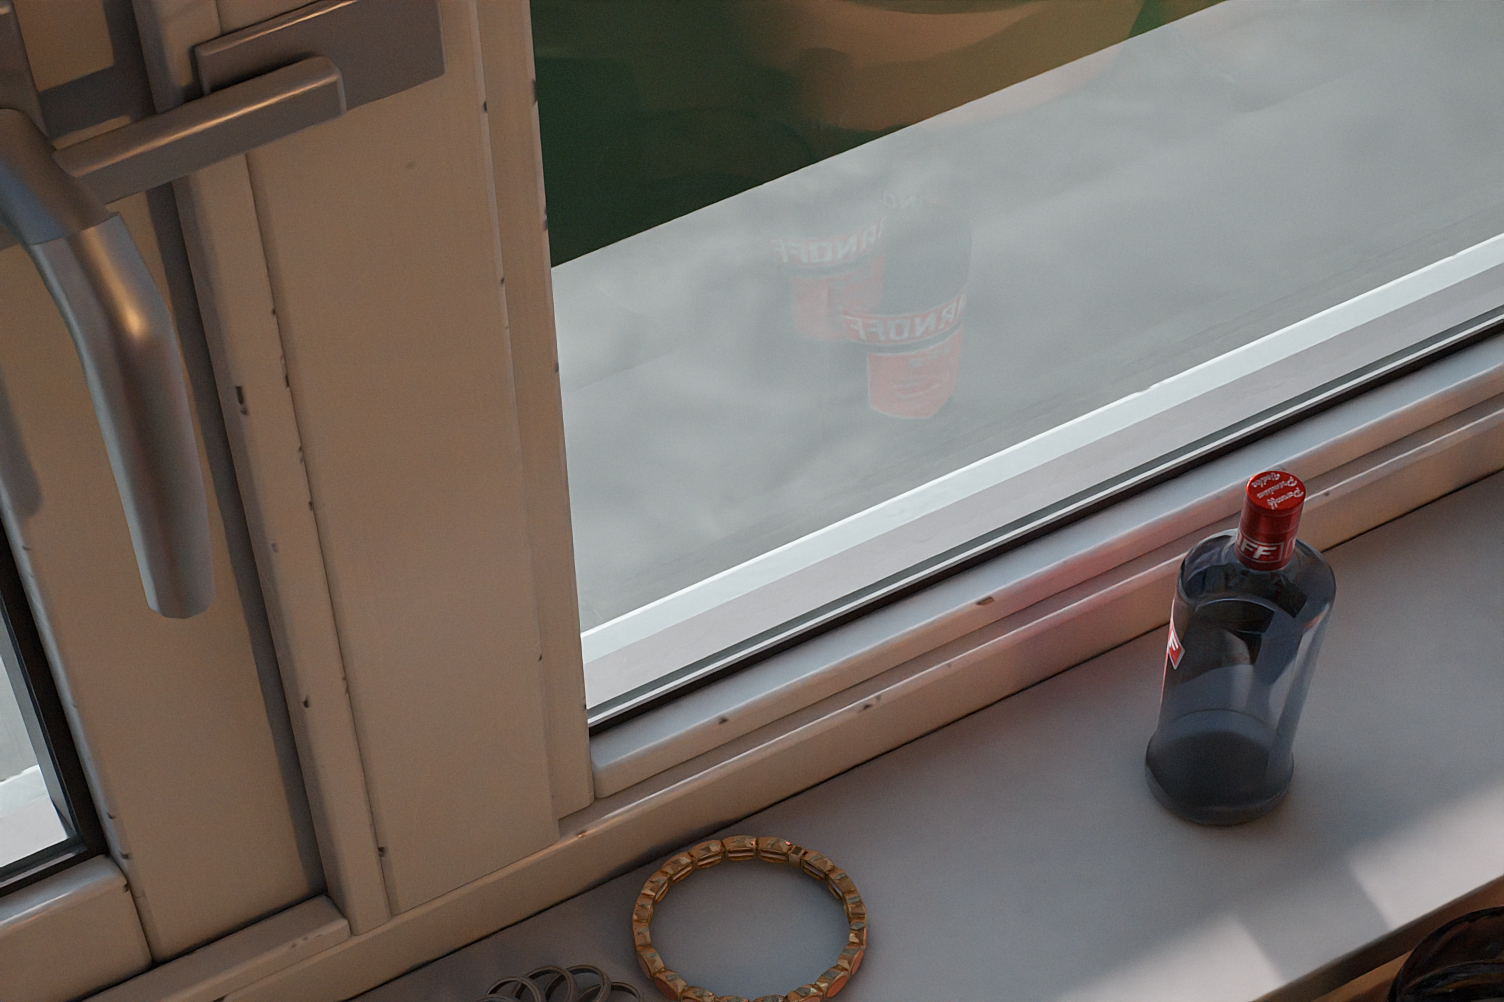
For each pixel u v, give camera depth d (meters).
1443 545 1.077
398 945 0.967
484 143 0.718
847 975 0.971
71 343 0.724
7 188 0.640
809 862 0.995
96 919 0.905
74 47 0.658
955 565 1.010
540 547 0.861
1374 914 0.991
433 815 0.921
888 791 1.019
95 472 0.761
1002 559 1.017
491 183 0.730
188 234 0.705
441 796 0.916
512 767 0.923
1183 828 1.010
